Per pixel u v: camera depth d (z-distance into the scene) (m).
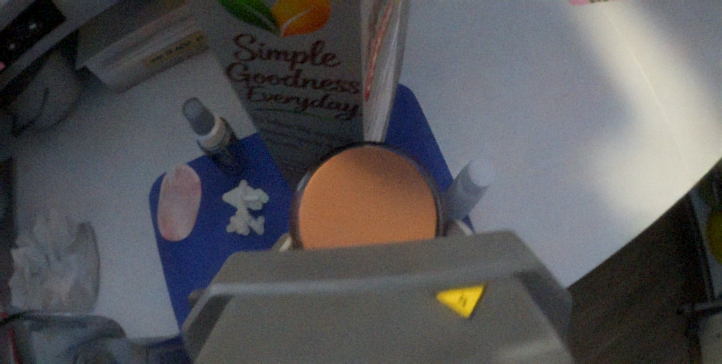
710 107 0.453
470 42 0.479
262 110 0.213
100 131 0.457
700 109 0.451
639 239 1.266
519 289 0.088
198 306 0.101
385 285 0.097
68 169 0.442
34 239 0.386
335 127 0.209
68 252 0.384
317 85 0.171
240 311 0.091
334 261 0.110
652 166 0.424
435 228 0.163
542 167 0.428
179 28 0.406
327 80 0.165
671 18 0.509
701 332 0.993
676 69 0.473
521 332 0.072
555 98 0.455
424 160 0.430
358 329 0.082
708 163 0.422
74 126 0.462
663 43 0.489
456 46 0.478
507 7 0.498
